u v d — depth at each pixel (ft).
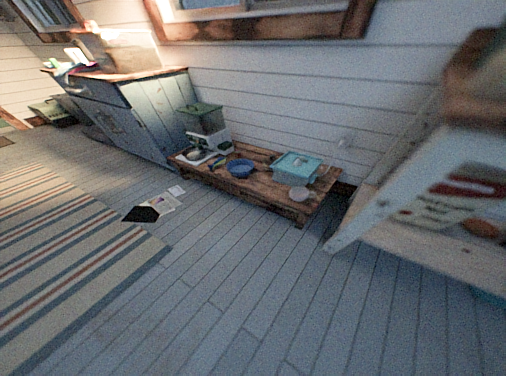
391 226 2.344
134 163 4.974
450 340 2.000
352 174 3.274
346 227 1.975
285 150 3.676
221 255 2.836
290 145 3.497
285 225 3.250
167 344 2.031
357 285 2.455
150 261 2.775
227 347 1.999
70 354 1.986
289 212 3.234
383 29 1.713
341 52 2.005
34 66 6.480
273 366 1.877
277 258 2.777
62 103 6.133
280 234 3.107
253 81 2.833
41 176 4.581
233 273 2.618
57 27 4.663
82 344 2.048
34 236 3.180
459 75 1.254
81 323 2.188
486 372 1.809
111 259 2.815
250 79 2.833
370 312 2.216
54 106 6.605
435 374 1.806
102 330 2.142
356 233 1.967
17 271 2.704
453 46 1.581
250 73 2.754
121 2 2.937
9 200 3.917
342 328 2.104
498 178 1.574
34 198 3.947
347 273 2.580
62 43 4.844
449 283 2.447
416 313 2.198
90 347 2.027
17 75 6.296
